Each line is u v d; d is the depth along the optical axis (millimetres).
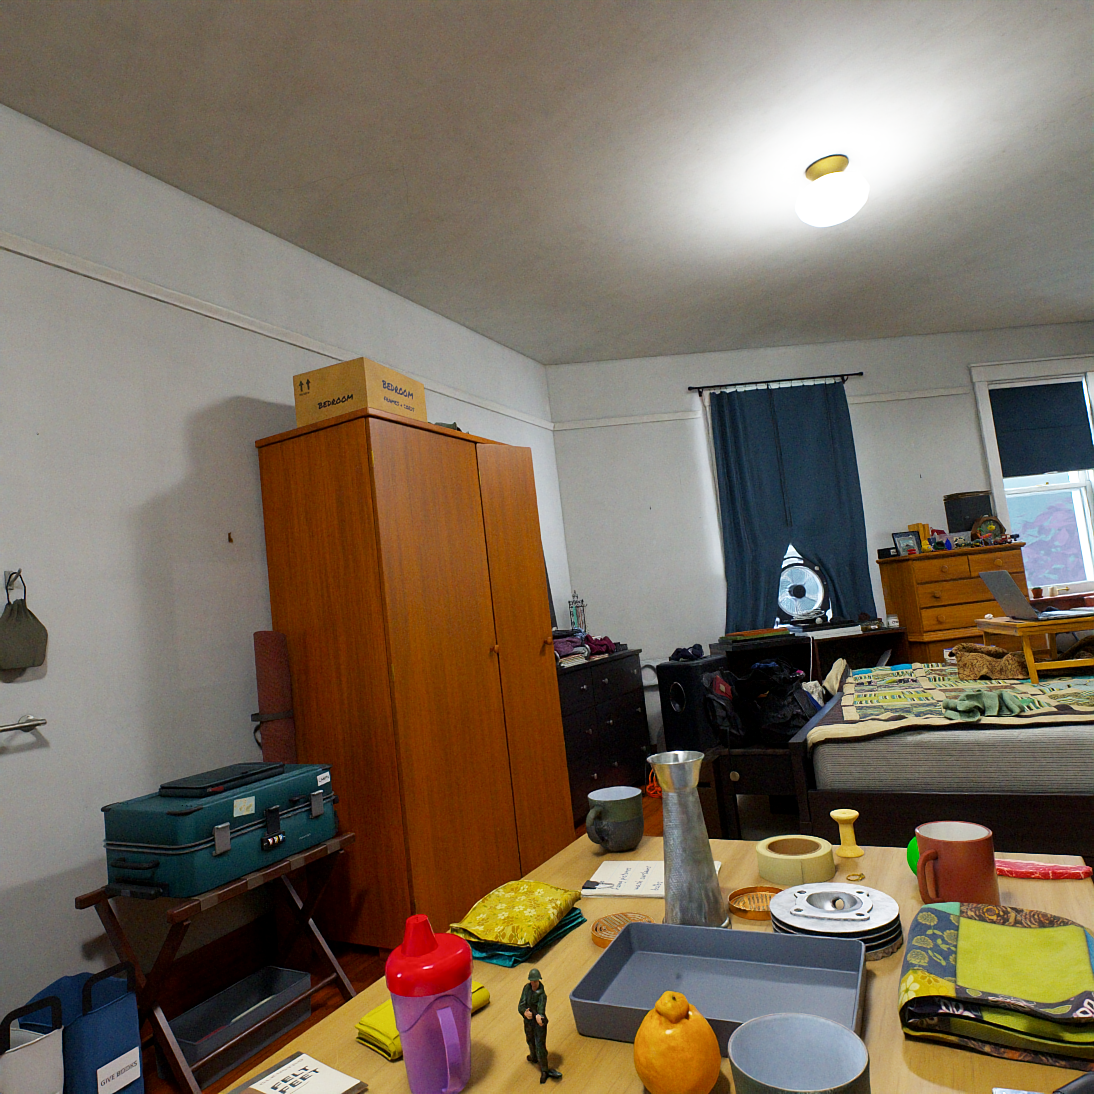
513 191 3138
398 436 2841
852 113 2872
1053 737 2391
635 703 4782
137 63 2241
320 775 2360
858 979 698
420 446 2952
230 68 2301
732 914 953
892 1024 682
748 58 2512
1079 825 2309
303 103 2486
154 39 2161
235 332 3008
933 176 3399
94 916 2243
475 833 2910
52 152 2459
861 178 3086
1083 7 2452
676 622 5285
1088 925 822
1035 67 2724
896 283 4600
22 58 2175
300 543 2858
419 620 2796
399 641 2683
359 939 2676
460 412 4344
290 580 2880
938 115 2946
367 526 2697
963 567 4919
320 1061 727
